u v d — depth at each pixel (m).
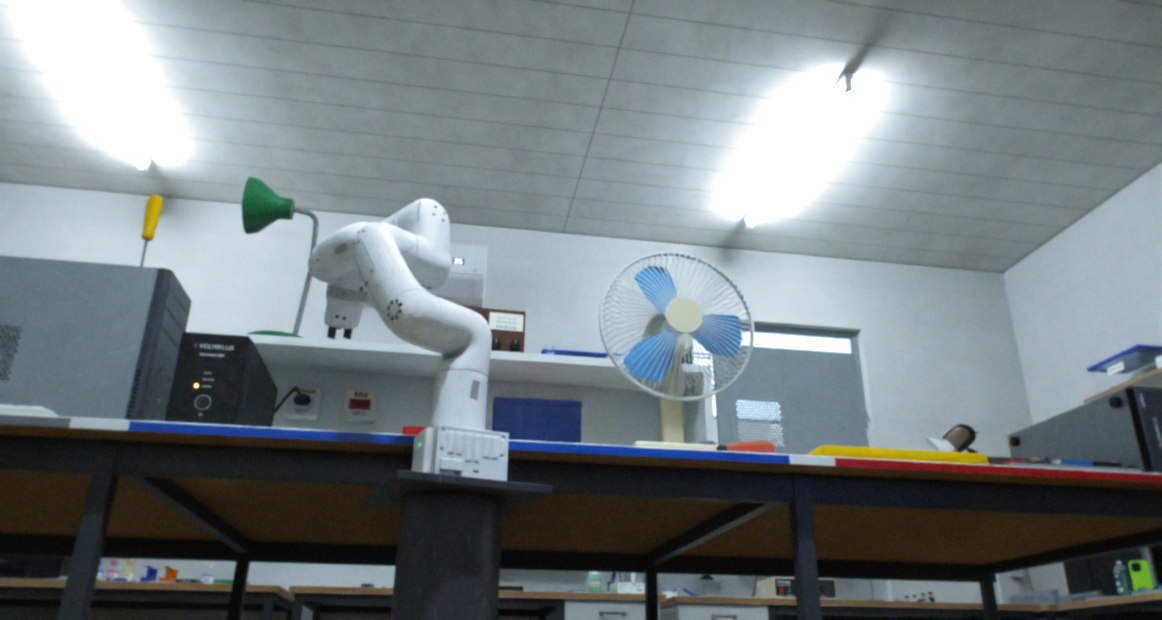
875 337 5.029
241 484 1.598
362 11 3.299
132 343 1.678
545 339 4.662
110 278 1.719
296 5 3.272
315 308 4.502
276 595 3.401
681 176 4.363
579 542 2.245
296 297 4.507
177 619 3.840
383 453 1.366
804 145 3.986
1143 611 3.857
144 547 2.224
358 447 1.334
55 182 4.461
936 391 4.963
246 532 2.131
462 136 4.055
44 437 1.287
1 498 1.743
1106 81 3.649
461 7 3.275
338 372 1.922
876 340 5.023
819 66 3.574
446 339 1.274
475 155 4.202
